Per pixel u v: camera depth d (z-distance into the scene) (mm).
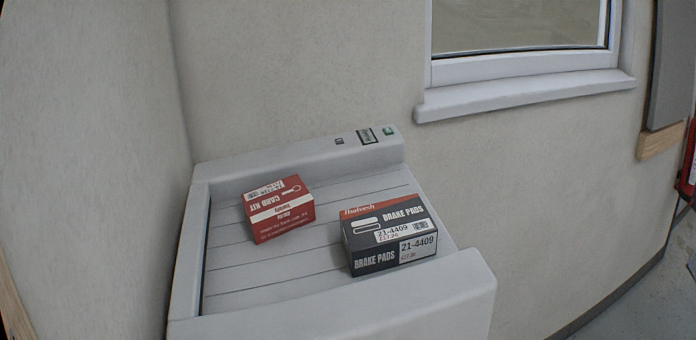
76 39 264
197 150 768
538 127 1002
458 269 406
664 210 1554
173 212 575
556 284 1337
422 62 835
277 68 755
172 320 361
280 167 603
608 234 1355
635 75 1066
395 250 458
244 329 356
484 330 411
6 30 125
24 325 116
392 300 380
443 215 1016
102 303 274
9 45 135
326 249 501
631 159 1227
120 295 320
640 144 1187
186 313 371
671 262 1736
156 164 513
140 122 456
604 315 1612
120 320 307
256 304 429
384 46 799
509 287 1233
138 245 398
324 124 828
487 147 974
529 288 1279
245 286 452
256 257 493
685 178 1368
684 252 1753
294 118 804
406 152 910
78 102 270
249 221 520
